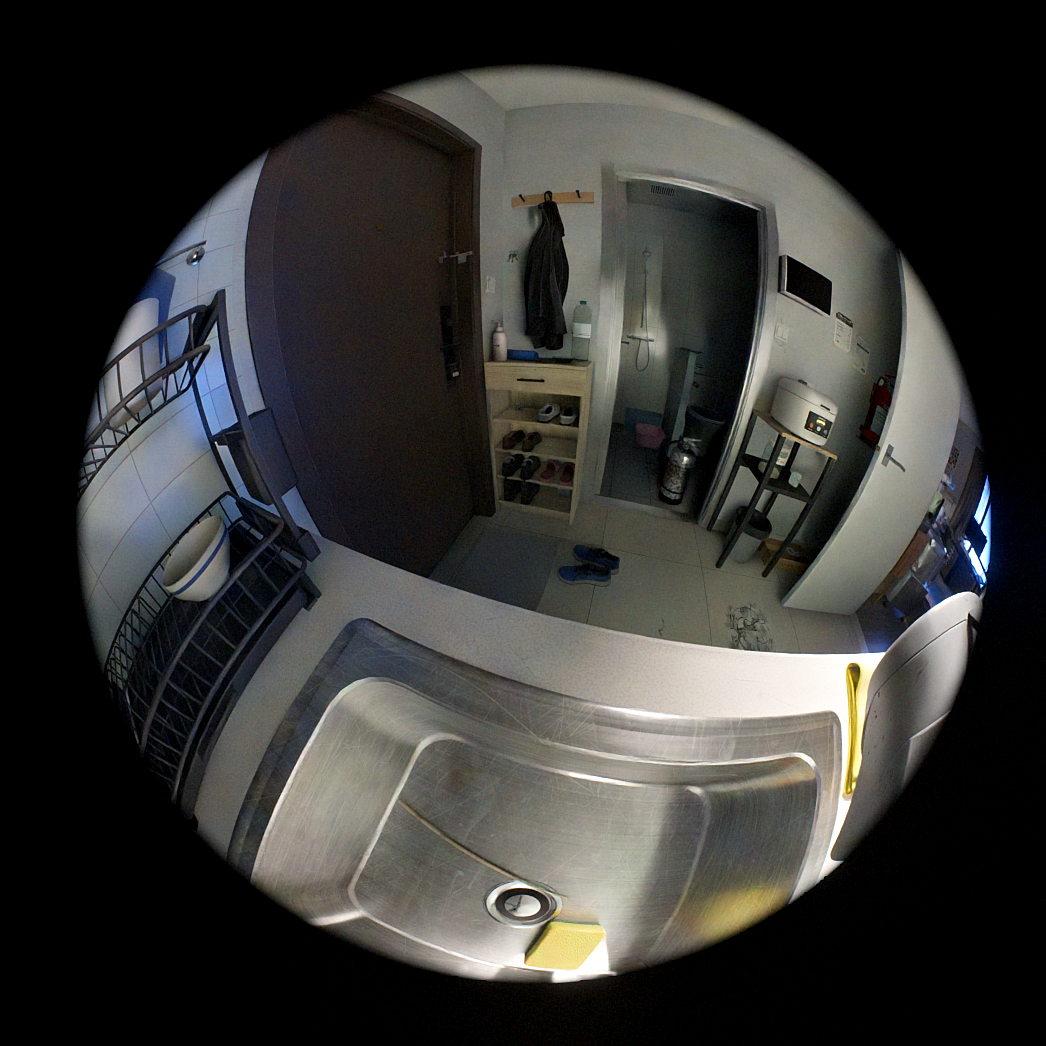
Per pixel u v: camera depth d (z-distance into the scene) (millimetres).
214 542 145
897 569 631
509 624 222
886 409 513
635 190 1111
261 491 204
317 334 462
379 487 875
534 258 876
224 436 147
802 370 824
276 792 72
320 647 187
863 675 105
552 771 245
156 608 130
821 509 1189
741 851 74
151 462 119
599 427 1460
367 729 182
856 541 696
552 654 201
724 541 1510
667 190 958
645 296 2014
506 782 234
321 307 431
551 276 916
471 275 839
